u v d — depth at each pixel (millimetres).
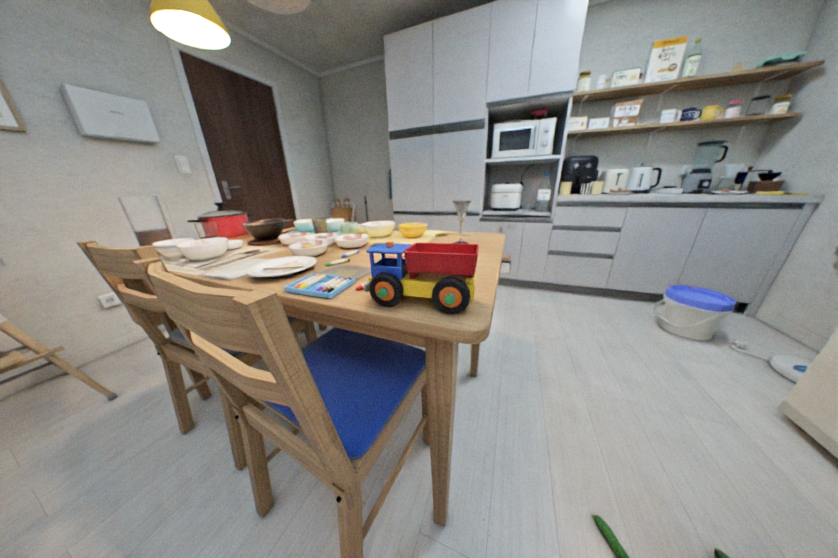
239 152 2100
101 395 1153
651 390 1084
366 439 479
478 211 2138
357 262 666
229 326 279
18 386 1178
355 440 476
